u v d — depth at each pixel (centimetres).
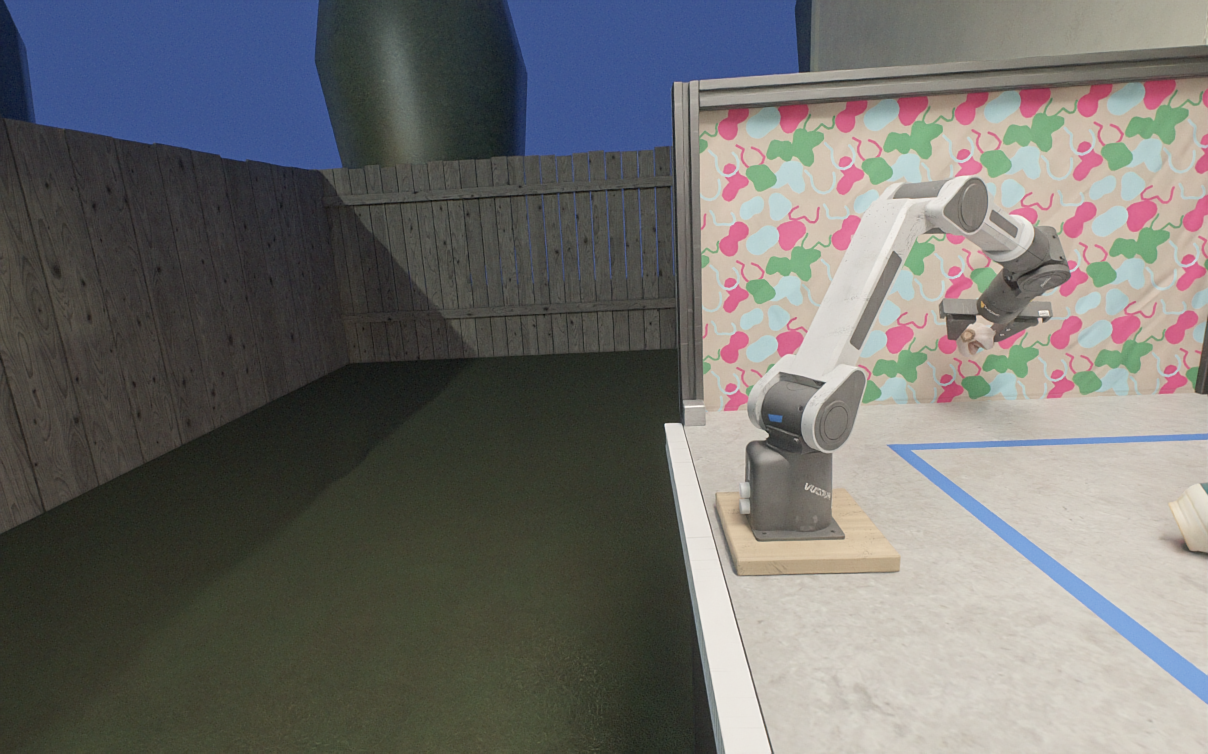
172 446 368.2
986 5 176.8
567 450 315.0
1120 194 99.8
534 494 264.4
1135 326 104.6
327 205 563.2
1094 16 136.8
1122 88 96.3
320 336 548.1
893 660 47.1
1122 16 129.2
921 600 54.2
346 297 586.9
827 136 99.9
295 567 225.4
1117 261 102.3
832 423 59.1
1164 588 53.9
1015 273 80.1
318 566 225.2
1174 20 117.1
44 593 217.5
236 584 216.3
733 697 44.7
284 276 495.2
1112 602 52.4
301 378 513.9
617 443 321.1
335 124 806.4
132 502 293.1
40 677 173.8
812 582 57.7
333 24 764.8
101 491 309.1
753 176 101.8
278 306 485.0
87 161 318.5
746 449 66.2
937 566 59.2
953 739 39.8
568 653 163.8
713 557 63.6
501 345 590.9
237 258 436.9
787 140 100.3
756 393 64.8
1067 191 100.1
